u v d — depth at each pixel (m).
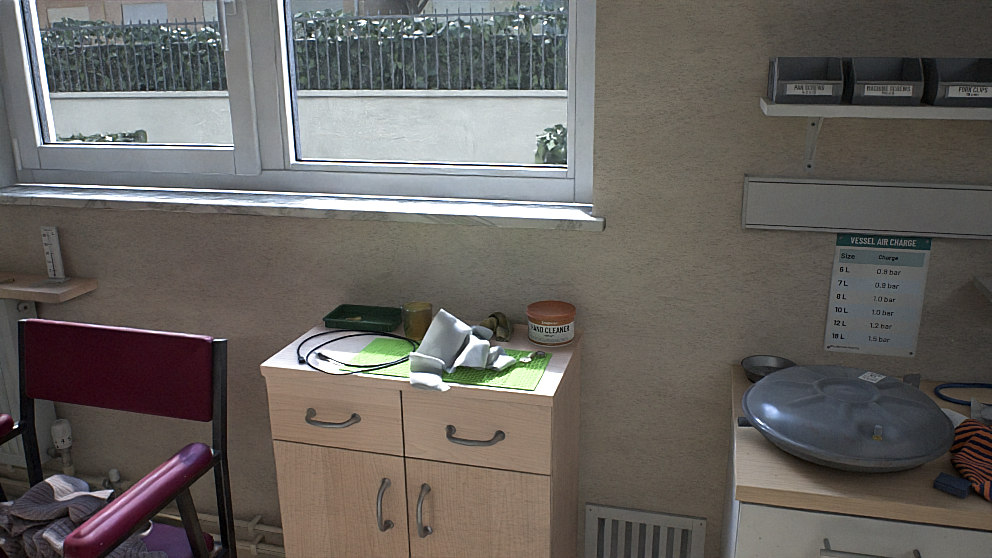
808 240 1.535
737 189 1.545
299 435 1.567
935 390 1.476
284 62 1.863
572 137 1.722
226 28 1.842
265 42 1.847
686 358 1.668
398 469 1.525
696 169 1.555
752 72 1.478
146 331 1.557
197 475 1.464
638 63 1.529
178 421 2.091
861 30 1.409
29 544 1.429
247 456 2.060
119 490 2.223
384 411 1.497
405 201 1.819
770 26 1.448
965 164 1.423
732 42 1.473
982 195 1.394
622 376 1.718
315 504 1.605
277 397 1.555
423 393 1.463
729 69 1.488
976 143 1.409
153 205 1.879
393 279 1.801
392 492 1.545
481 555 1.530
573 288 1.692
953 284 1.485
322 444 1.557
